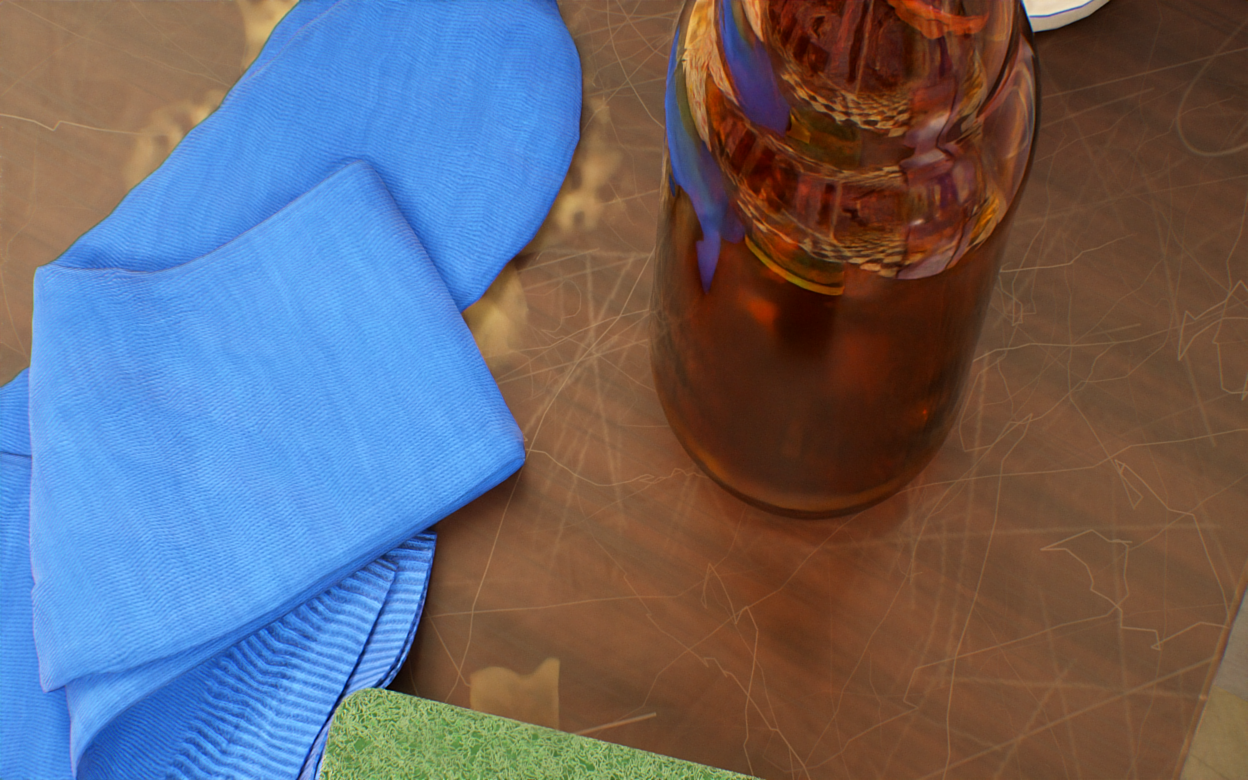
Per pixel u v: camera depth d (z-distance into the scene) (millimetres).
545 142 585
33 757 533
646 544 558
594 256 581
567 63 592
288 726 534
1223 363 576
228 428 551
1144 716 548
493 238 576
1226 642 555
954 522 562
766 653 550
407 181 580
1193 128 597
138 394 549
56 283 557
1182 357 577
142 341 554
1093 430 570
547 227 583
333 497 549
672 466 564
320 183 571
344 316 563
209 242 573
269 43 594
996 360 575
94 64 594
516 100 588
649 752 509
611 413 568
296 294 564
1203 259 585
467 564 555
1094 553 560
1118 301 581
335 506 549
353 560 545
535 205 580
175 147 587
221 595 535
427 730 508
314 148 582
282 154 582
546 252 581
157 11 599
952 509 563
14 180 583
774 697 547
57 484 538
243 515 543
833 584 556
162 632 528
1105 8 607
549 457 564
